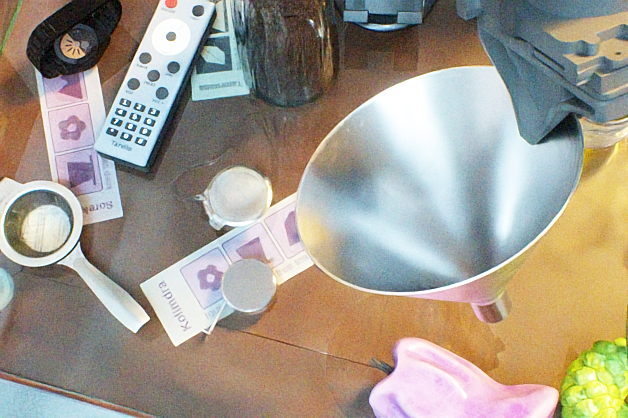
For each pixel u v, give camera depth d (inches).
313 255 20.20
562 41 16.07
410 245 22.63
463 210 22.81
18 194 31.29
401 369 27.15
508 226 22.29
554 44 16.27
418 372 27.01
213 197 30.03
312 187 21.65
